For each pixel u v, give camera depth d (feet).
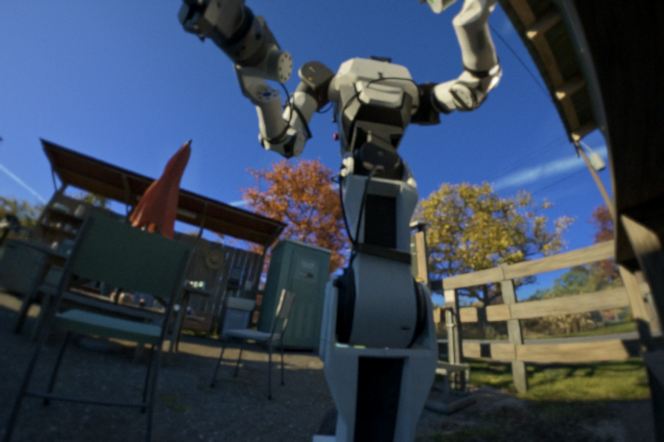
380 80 1.976
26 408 1.447
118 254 2.116
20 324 3.388
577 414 2.964
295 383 6.033
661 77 0.457
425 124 2.514
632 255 2.056
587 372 6.339
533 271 5.767
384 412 1.001
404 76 2.054
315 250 15.458
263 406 3.994
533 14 3.012
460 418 3.782
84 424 1.750
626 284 2.156
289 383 5.954
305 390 5.471
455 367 4.867
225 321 12.735
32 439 1.114
